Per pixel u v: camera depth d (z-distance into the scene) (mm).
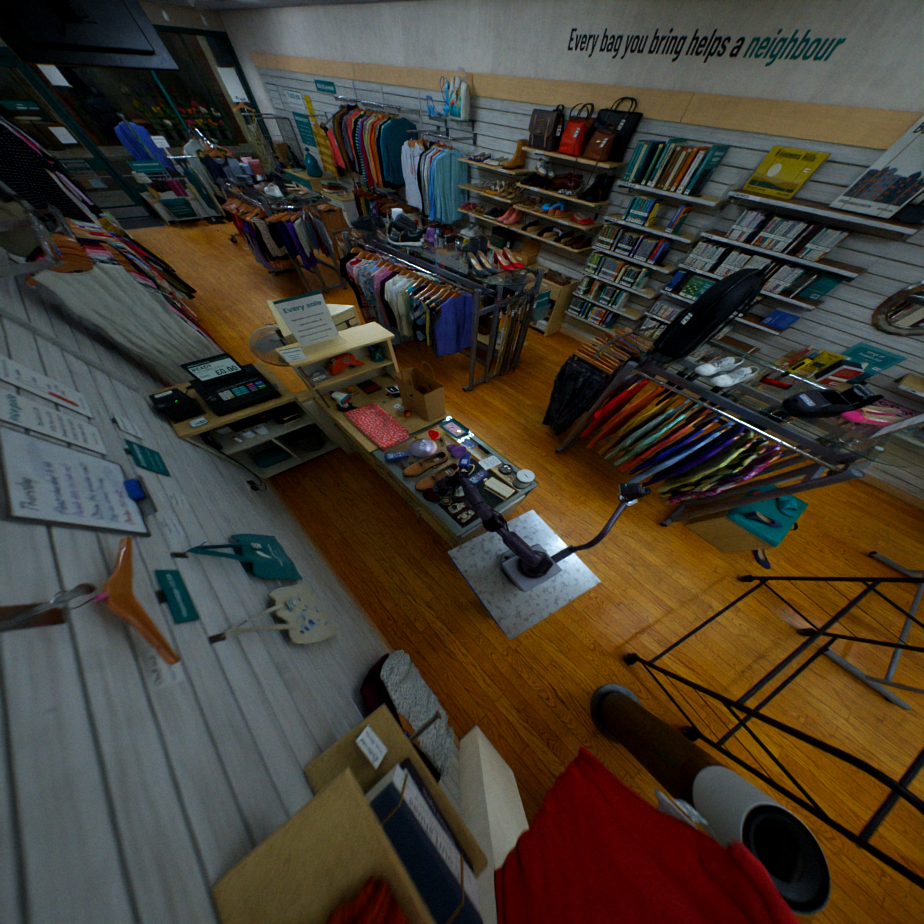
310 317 1352
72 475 805
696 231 2406
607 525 1081
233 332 3652
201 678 672
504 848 910
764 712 1674
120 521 817
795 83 1698
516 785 1375
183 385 1837
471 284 2381
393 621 1849
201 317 3817
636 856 513
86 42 1110
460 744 1491
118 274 1485
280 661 919
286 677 888
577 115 2388
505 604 1268
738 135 1947
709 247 2292
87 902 350
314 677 991
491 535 1455
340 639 1337
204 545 969
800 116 1741
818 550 2297
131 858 400
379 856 460
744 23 1686
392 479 1804
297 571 1426
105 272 1454
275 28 4060
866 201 1719
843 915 1269
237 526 1369
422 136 3558
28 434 791
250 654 843
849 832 945
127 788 447
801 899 760
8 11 990
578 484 2552
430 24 2758
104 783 440
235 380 1778
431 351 3633
